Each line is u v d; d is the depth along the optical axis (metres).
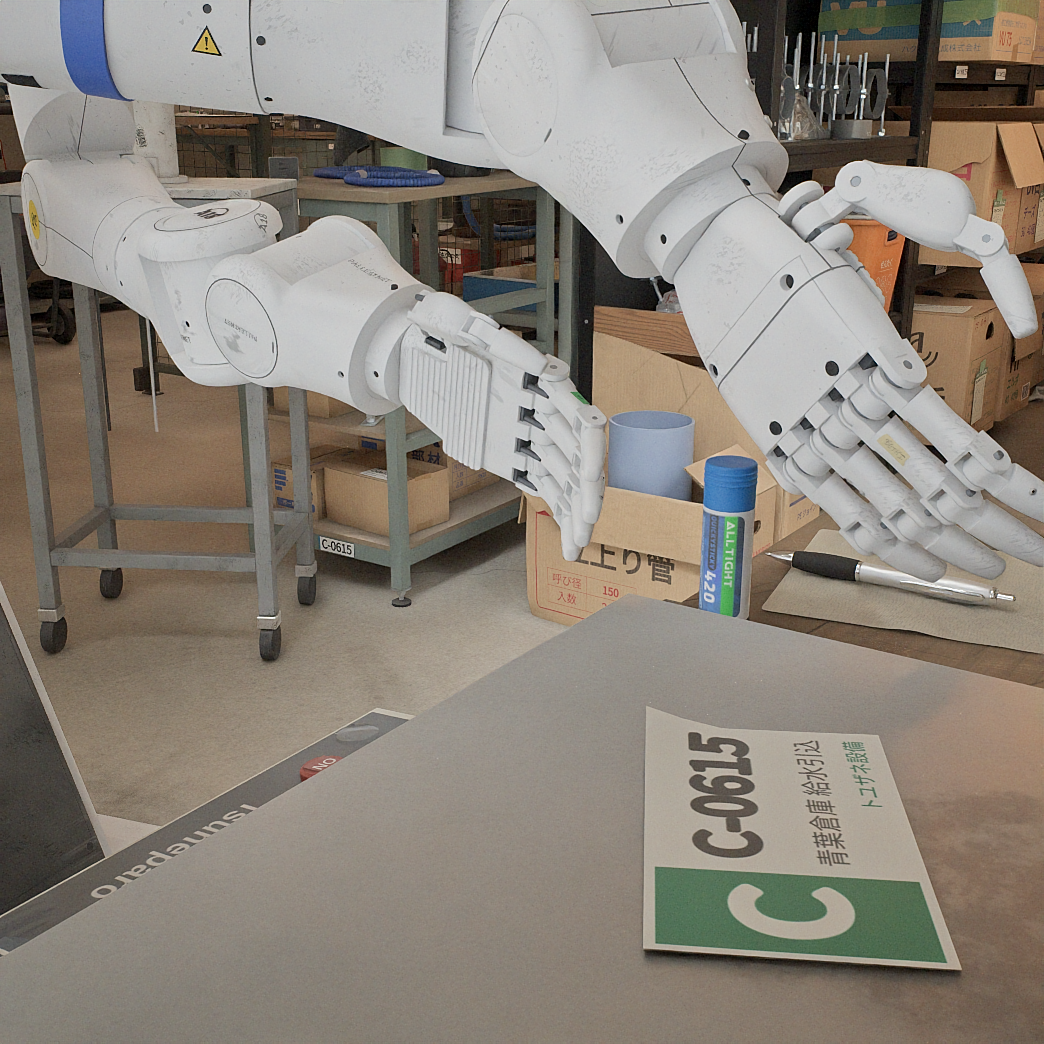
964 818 0.286
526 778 0.302
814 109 3.478
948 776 0.304
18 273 2.346
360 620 2.727
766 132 0.528
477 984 0.232
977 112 4.073
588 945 0.243
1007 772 0.306
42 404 4.627
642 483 2.554
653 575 2.546
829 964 0.238
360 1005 0.227
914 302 3.896
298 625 2.700
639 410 2.771
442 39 0.574
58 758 0.968
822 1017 0.224
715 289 0.527
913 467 0.496
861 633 0.690
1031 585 0.755
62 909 0.381
